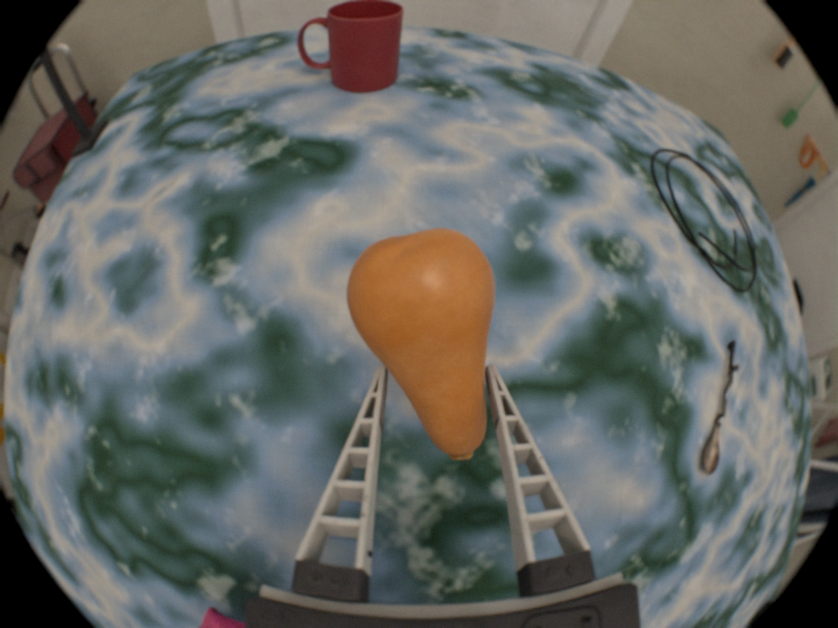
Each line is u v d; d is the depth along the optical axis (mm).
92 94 465
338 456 197
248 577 154
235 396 201
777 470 217
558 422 221
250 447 191
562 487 204
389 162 282
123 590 110
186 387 196
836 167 483
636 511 199
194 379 199
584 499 202
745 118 631
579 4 487
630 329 254
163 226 236
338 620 61
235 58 338
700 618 141
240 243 239
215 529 164
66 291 198
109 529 135
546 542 188
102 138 271
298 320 225
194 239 236
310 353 218
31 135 392
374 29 239
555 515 95
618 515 198
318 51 348
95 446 161
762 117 579
